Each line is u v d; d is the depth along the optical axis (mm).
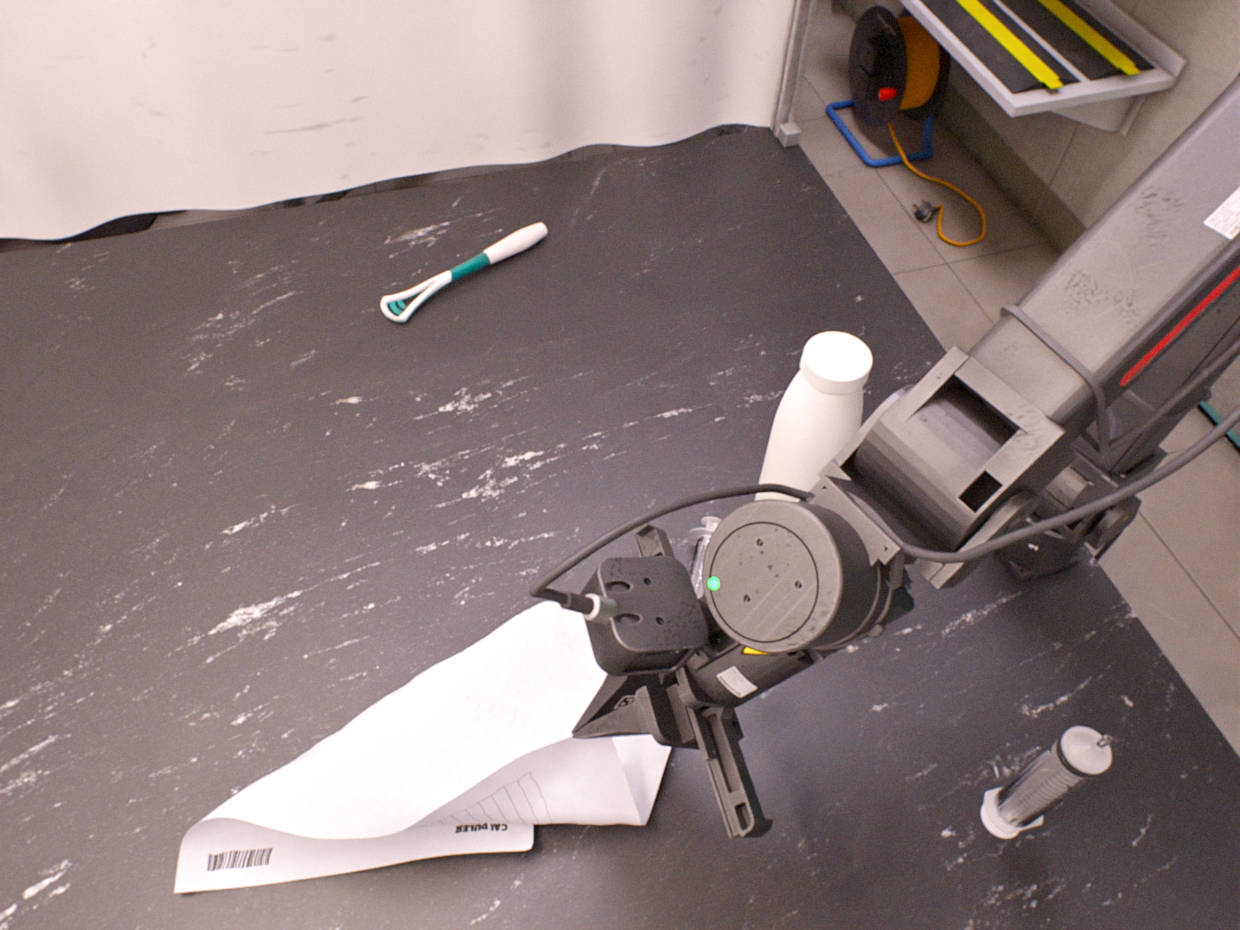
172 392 765
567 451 735
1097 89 1645
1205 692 1443
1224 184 357
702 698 441
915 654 634
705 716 457
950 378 392
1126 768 589
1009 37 1718
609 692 493
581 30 885
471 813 515
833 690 617
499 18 842
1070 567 679
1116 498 366
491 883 540
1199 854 559
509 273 862
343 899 534
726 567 375
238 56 803
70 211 866
